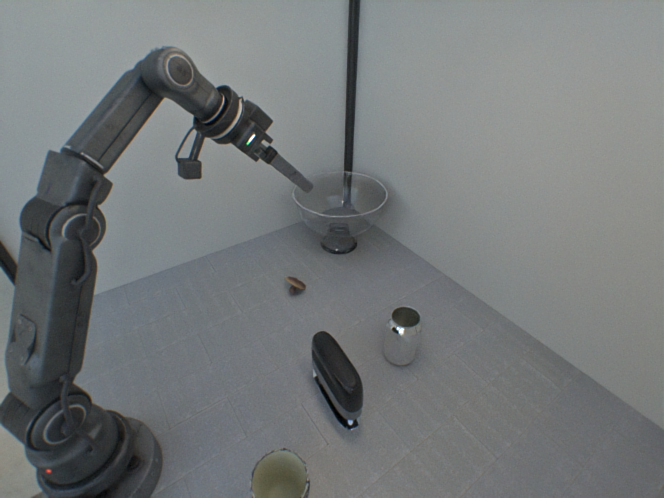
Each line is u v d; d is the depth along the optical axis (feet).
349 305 2.718
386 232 3.507
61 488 1.420
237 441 1.901
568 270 2.116
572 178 1.923
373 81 2.938
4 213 2.171
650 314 1.829
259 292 2.821
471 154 2.401
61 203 1.121
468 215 2.599
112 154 1.227
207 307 2.685
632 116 1.616
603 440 1.916
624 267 1.858
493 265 2.565
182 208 2.838
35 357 1.171
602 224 1.877
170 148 2.553
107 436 1.484
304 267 3.075
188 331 2.498
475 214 2.544
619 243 1.839
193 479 1.750
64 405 1.237
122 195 2.524
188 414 2.016
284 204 3.421
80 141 1.151
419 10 2.349
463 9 2.101
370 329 2.531
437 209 2.835
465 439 1.920
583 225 1.959
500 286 2.576
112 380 2.182
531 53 1.878
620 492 1.715
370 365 2.292
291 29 2.622
